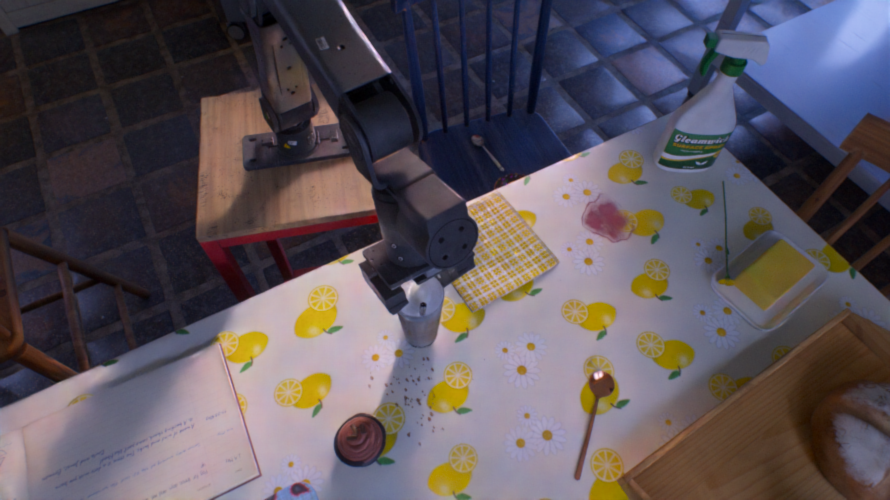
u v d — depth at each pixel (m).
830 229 1.876
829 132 1.789
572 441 0.746
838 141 1.769
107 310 1.661
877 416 0.705
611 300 0.861
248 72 2.233
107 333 1.625
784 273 0.840
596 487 0.716
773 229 0.940
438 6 2.485
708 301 0.863
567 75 2.261
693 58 2.330
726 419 0.758
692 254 0.909
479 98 2.176
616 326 0.838
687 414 0.769
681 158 0.968
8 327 1.030
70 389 0.771
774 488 0.712
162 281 1.720
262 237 0.919
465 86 1.387
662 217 0.948
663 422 0.762
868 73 1.946
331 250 1.789
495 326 0.834
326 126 1.002
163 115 2.097
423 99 1.349
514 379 0.791
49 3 2.307
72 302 1.272
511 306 0.852
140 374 0.784
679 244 0.919
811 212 1.075
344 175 0.955
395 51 2.316
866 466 0.675
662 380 0.795
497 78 2.240
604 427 0.757
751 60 1.971
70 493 0.691
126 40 2.323
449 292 0.863
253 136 0.985
